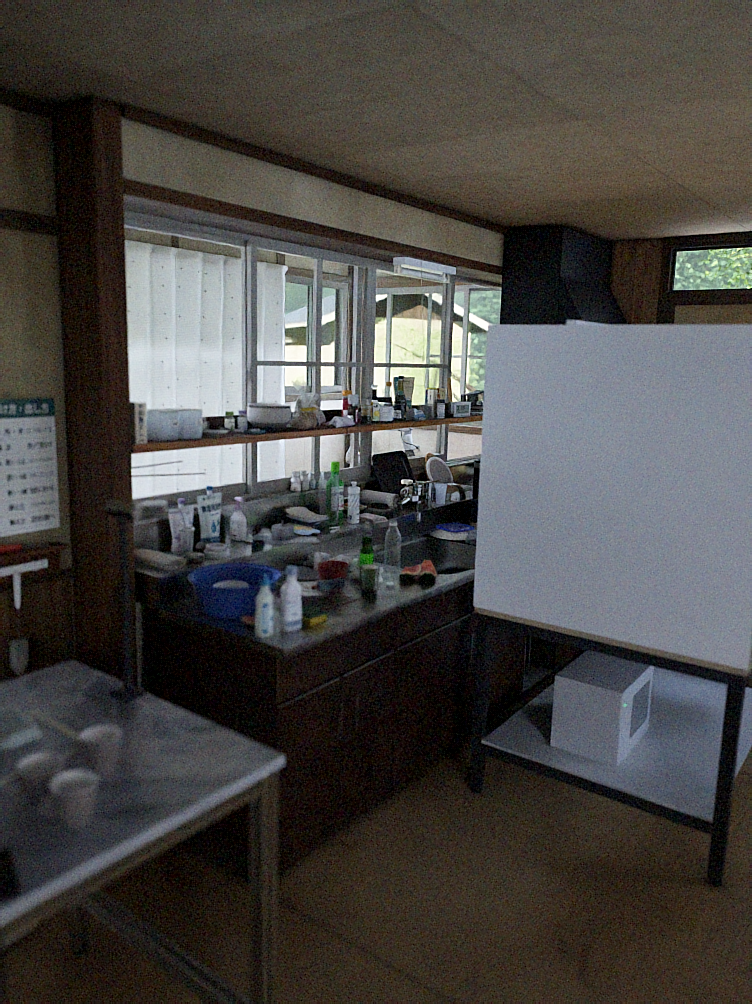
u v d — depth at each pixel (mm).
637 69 2032
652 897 2577
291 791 2516
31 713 1848
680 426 2498
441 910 2484
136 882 2574
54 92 2358
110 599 2646
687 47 1885
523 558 2879
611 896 2575
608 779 2844
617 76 2085
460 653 3322
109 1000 2110
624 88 2174
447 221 4009
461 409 4408
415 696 3067
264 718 2446
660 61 1975
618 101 2282
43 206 2514
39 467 2604
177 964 1950
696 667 2582
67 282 2558
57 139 2492
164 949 1997
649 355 2526
